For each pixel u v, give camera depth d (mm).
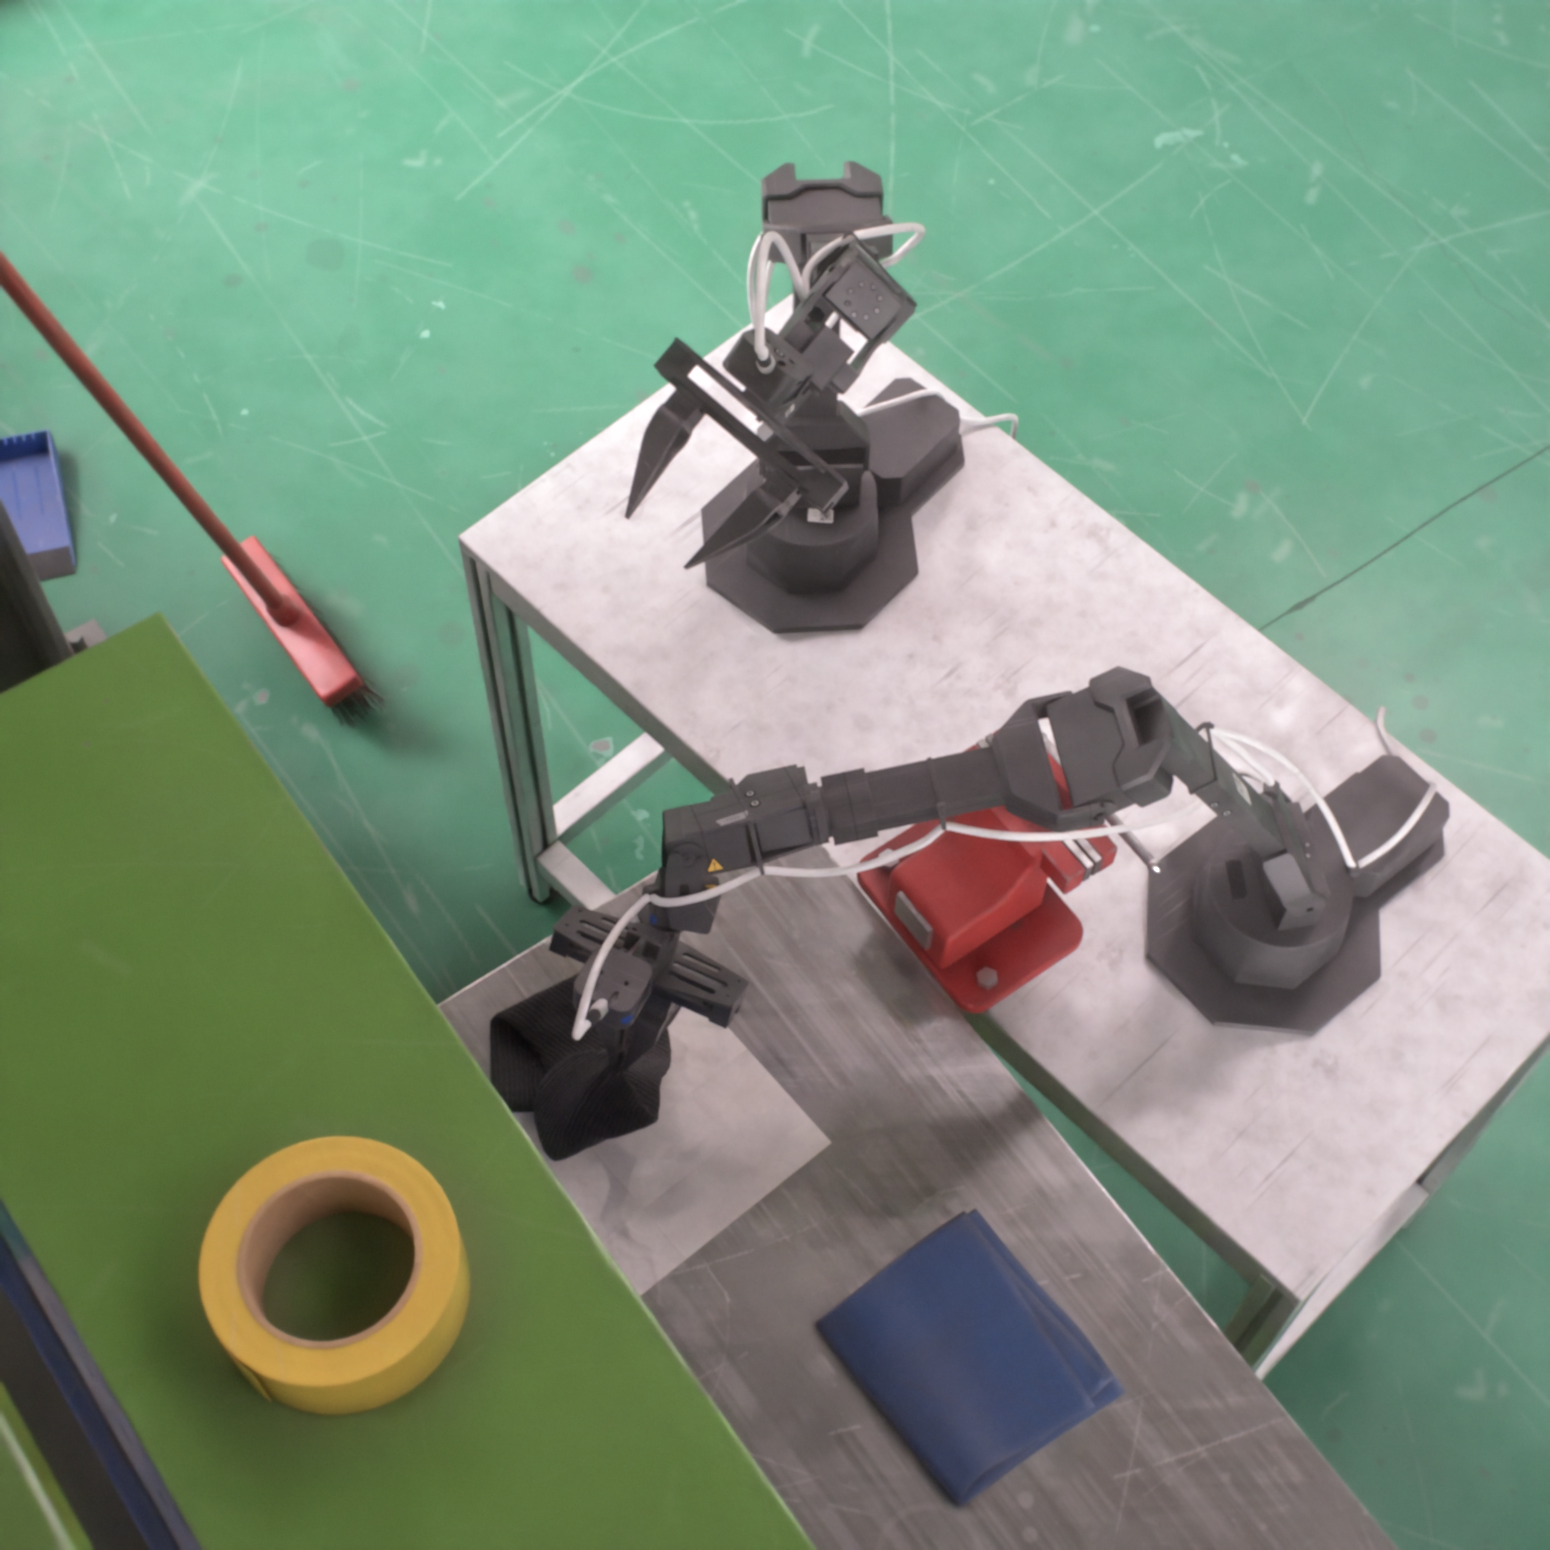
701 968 1697
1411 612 3053
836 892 1890
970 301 3305
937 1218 1751
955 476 2213
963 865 1821
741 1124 1784
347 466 3120
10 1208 1055
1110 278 3336
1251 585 3067
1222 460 3173
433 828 2841
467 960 2752
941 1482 1643
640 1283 1718
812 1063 1812
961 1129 1788
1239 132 3494
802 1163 1769
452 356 3223
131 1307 1033
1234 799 1711
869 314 1498
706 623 2118
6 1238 1098
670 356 1499
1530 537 3122
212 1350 1025
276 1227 1031
